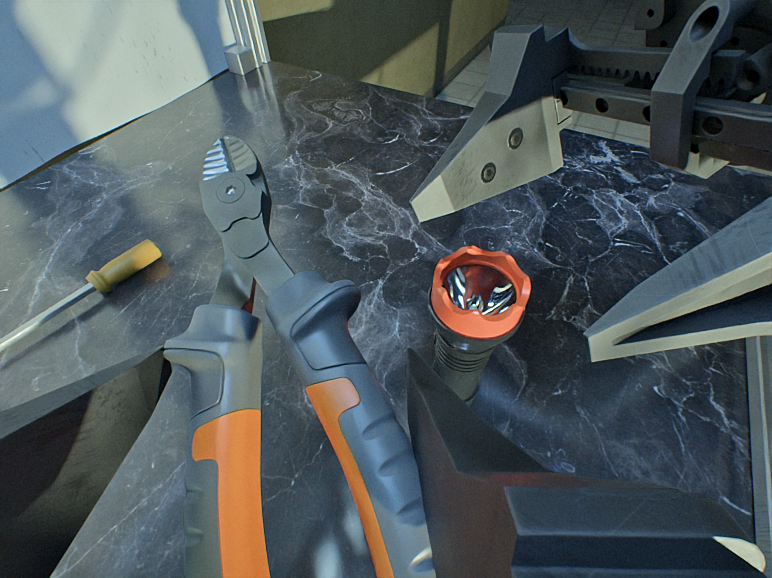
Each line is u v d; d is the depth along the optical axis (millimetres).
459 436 78
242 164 148
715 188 504
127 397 107
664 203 486
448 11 2053
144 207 492
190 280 413
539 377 337
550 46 149
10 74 494
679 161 127
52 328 376
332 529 267
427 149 570
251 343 120
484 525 56
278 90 700
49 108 543
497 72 157
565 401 323
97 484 99
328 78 730
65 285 410
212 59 728
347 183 519
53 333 372
